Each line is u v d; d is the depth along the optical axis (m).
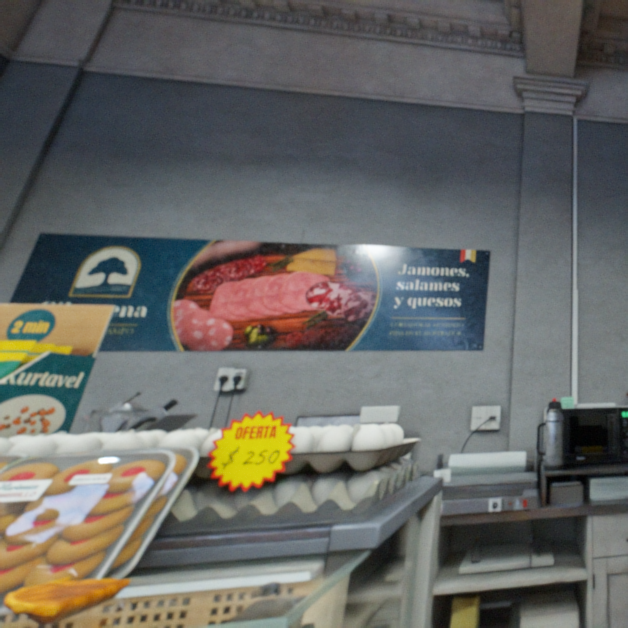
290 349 2.331
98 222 2.362
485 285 2.642
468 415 2.394
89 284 2.255
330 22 3.008
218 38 2.848
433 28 3.136
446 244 2.685
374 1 2.986
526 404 2.436
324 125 2.789
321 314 2.416
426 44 3.120
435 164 2.846
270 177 2.616
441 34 3.151
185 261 2.375
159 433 0.746
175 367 2.212
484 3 3.147
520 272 2.679
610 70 3.381
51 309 0.844
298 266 2.476
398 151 2.827
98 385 2.128
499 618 1.914
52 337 0.828
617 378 2.614
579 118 3.163
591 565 1.799
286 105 2.785
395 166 2.789
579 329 2.668
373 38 3.057
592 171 3.052
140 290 2.289
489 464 2.189
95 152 2.476
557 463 1.938
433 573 0.918
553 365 2.534
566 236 2.816
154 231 2.400
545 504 1.891
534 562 1.882
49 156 2.424
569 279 2.724
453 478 2.051
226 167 2.586
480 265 2.676
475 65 3.159
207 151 2.596
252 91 2.773
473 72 3.136
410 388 2.384
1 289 2.181
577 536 2.197
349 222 2.617
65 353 0.774
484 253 2.706
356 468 0.620
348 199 2.662
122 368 2.169
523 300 2.626
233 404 2.207
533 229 2.789
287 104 2.789
